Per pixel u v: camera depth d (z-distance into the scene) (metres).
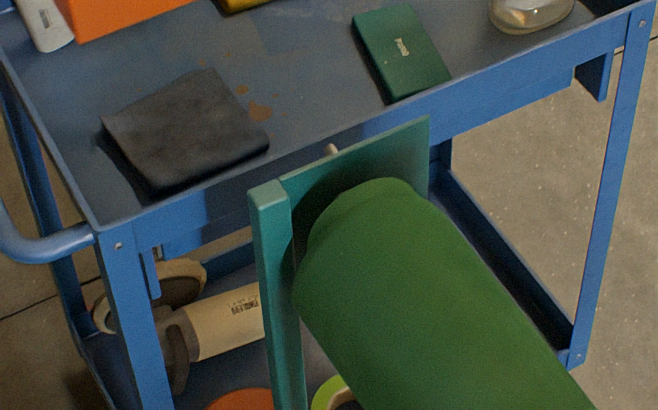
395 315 1.065
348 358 1.111
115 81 1.476
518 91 1.511
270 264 1.179
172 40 1.515
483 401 0.999
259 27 1.523
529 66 1.424
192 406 1.970
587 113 2.544
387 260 1.088
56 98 1.462
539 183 2.435
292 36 1.511
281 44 1.503
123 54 1.503
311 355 2.021
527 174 2.451
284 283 1.209
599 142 2.495
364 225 1.112
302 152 1.336
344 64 1.478
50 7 1.467
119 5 0.687
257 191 1.131
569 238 2.350
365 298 1.088
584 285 1.824
